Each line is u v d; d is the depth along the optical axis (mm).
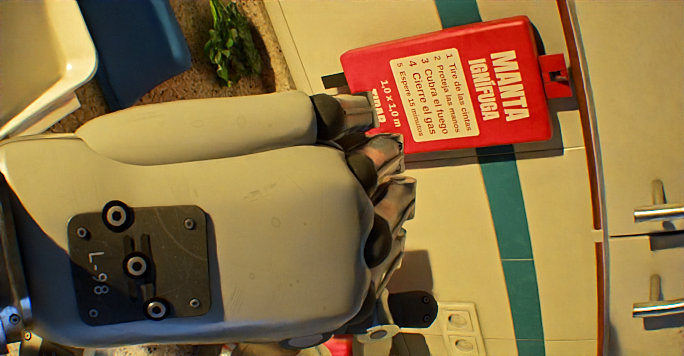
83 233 125
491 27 611
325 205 154
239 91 821
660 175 322
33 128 470
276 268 151
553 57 604
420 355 1065
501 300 883
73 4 513
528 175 740
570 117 664
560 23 607
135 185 135
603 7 290
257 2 795
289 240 151
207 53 745
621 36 293
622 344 408
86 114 586
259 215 146
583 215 724
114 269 131
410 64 689
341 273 161
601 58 308
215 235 142
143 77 641
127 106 614
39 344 299
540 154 714
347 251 161
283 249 151
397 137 219
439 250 894
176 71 687
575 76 585
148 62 648
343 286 163
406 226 902
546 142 700
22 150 126
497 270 854
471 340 956
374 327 203
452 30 645
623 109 316
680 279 347
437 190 833
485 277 875
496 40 616
